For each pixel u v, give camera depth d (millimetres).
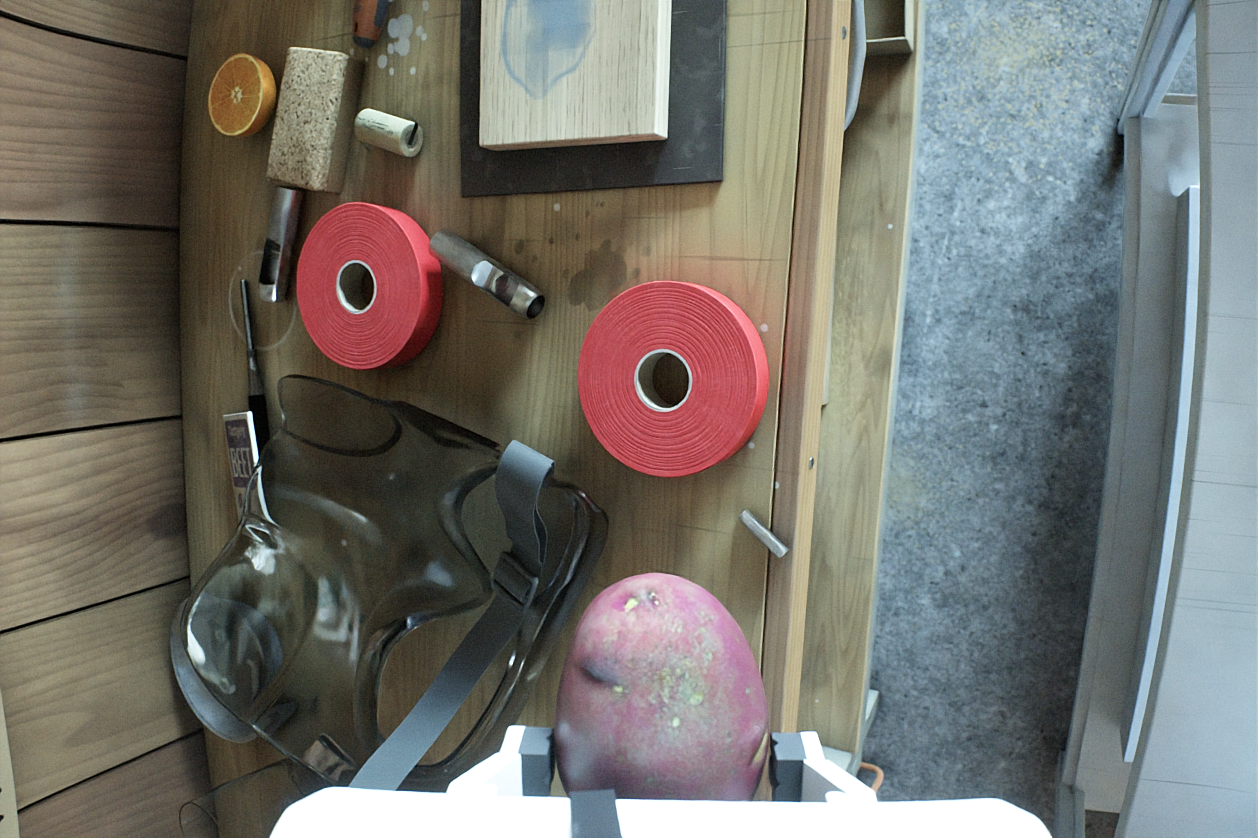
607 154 565
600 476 602
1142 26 1139
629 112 534
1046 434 1281
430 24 621
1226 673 526
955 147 1290
